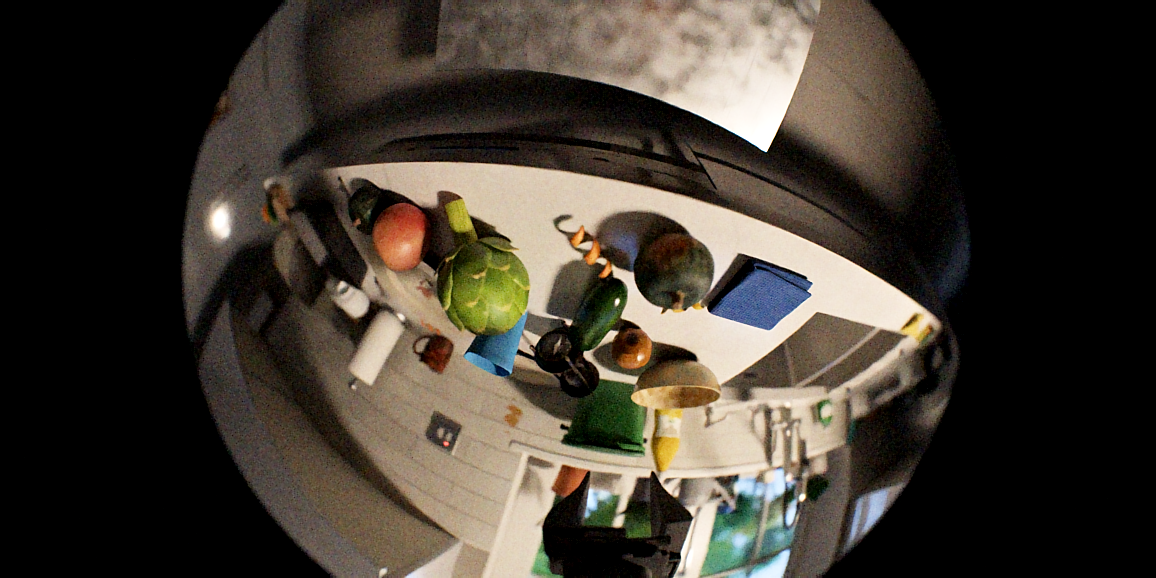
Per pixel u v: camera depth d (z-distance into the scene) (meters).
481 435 0.495
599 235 0.218
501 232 0.244
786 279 0.183
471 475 0.409
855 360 0.351
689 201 0.172
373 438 0.398
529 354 0.475
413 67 0.775
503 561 0.313
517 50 0.174
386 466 0.353
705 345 0.310
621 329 0.322
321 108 0.908
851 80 0.297
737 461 0.437
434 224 0.260
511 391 0.597
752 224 0.167
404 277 0.375
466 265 0.185
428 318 0.453
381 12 0.458
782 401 0.467
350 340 0.597
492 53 0.177
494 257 0.201
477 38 0.163
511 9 0.138
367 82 0.811
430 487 0.354
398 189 0.231
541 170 0.184
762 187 0.288
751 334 0.269
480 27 0.153
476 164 0.191
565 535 0.092
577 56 0.172
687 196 0.172
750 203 0.185
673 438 0.448
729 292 0.211
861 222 0.365
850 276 0.156
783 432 0.425
